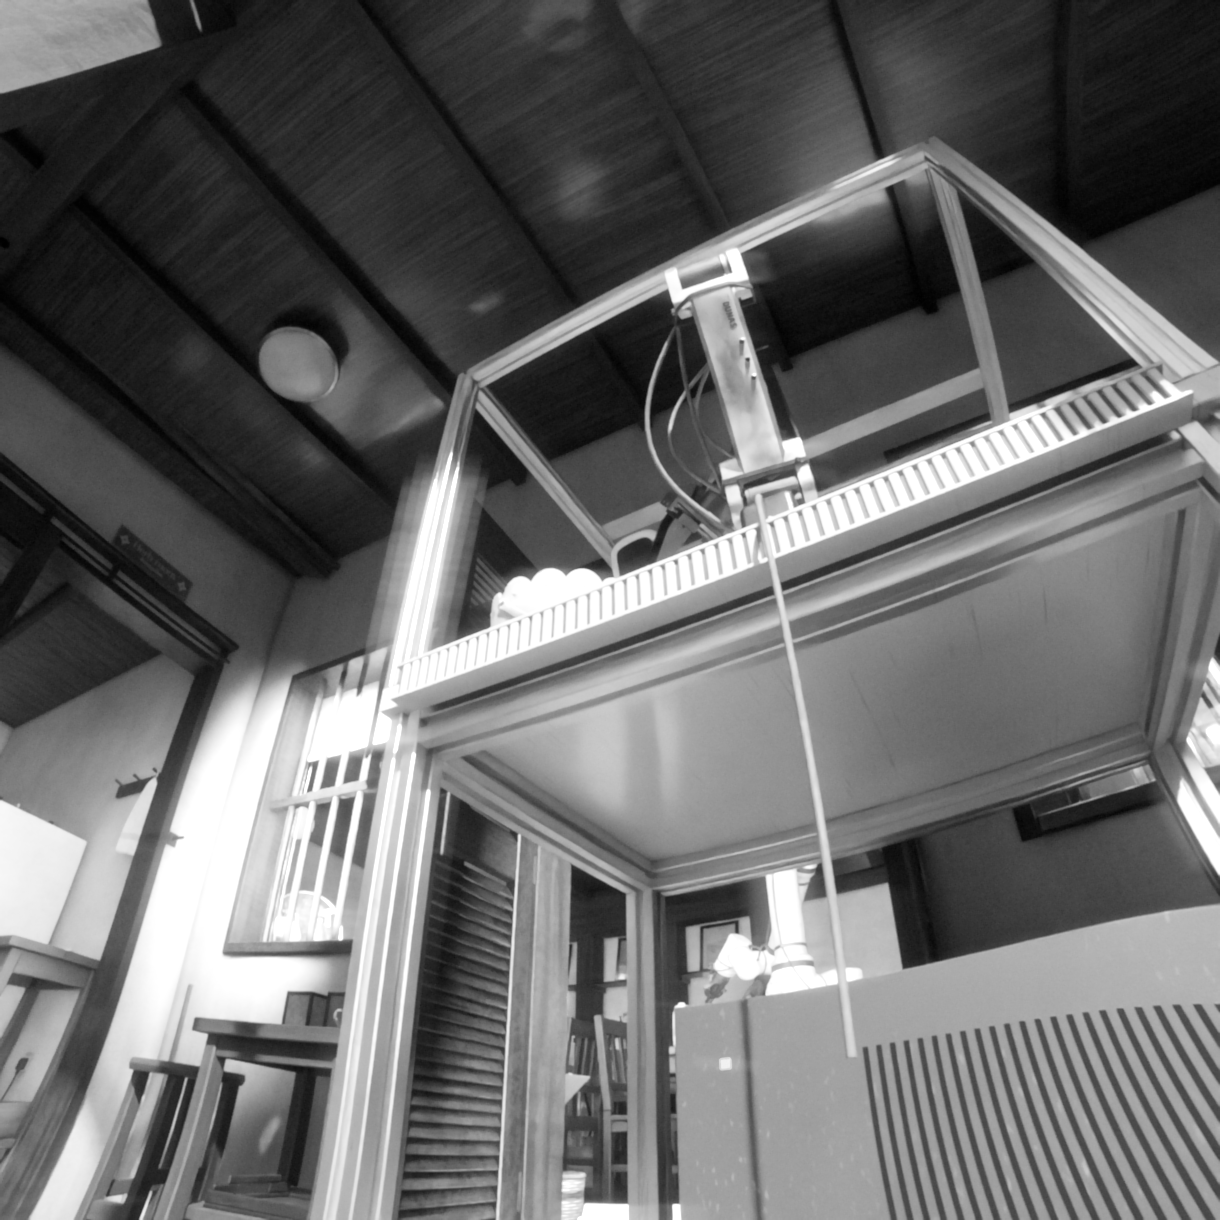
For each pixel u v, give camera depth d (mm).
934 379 2143
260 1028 1374
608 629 626
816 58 1737
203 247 2147
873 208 2102
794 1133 422
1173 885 1060
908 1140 384
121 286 2224
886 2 1611
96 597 2617
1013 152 1910
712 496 962
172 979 2224
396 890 620
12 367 2398
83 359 2441
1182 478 438
